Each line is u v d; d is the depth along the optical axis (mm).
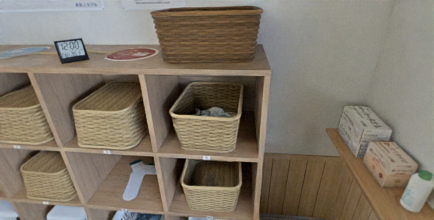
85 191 1155
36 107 987
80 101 1003
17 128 1004
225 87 1192
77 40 897
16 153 1236
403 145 889
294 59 1119
